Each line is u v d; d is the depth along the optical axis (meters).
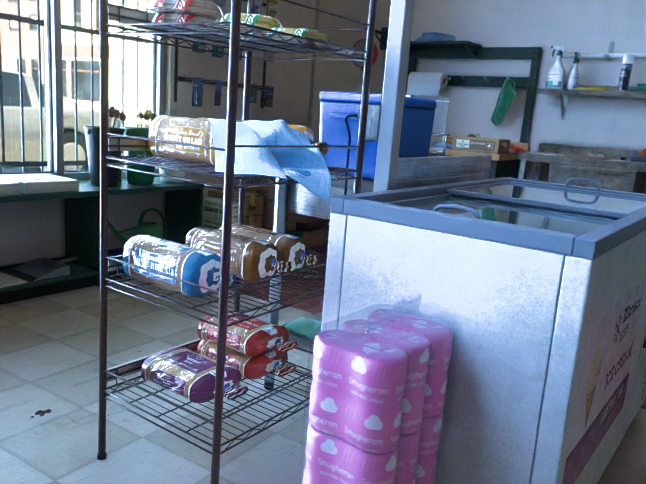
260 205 4.407
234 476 1.846
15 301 3.211
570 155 3.924
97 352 2.656
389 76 1.822
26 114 7.929
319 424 1.305
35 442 1.953
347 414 1.264
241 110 4.687
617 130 3.972
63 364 2.517
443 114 4.642
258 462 1.926
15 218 3.445
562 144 4.175
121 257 1.815
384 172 1.870
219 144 1.601
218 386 1.539
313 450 1.322
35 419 2.087
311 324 2.458
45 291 3.333
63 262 3.521
